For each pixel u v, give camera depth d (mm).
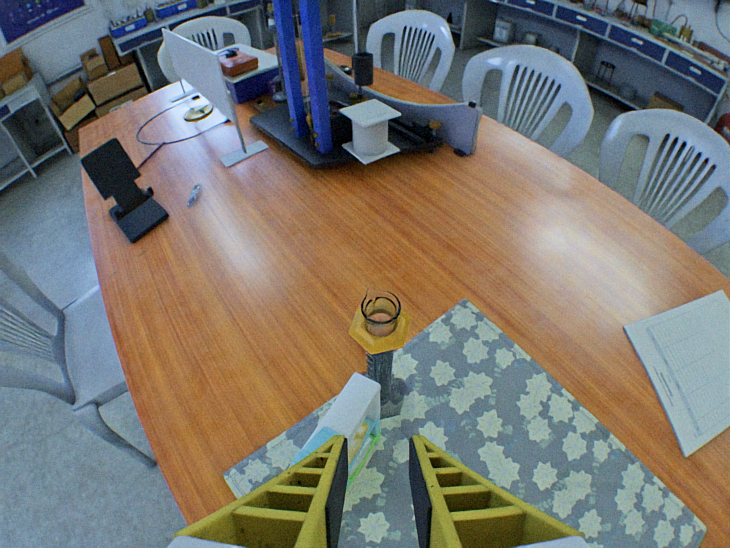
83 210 1842
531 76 2871
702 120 2131
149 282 518
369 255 539
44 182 2120
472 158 695
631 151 2107
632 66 2423
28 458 935
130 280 521
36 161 2132
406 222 581
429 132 743
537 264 521
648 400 374
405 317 272
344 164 687
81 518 836
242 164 704
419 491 87
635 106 2381
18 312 675
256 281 514
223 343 451
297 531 63
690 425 339
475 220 582
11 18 1521
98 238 588
